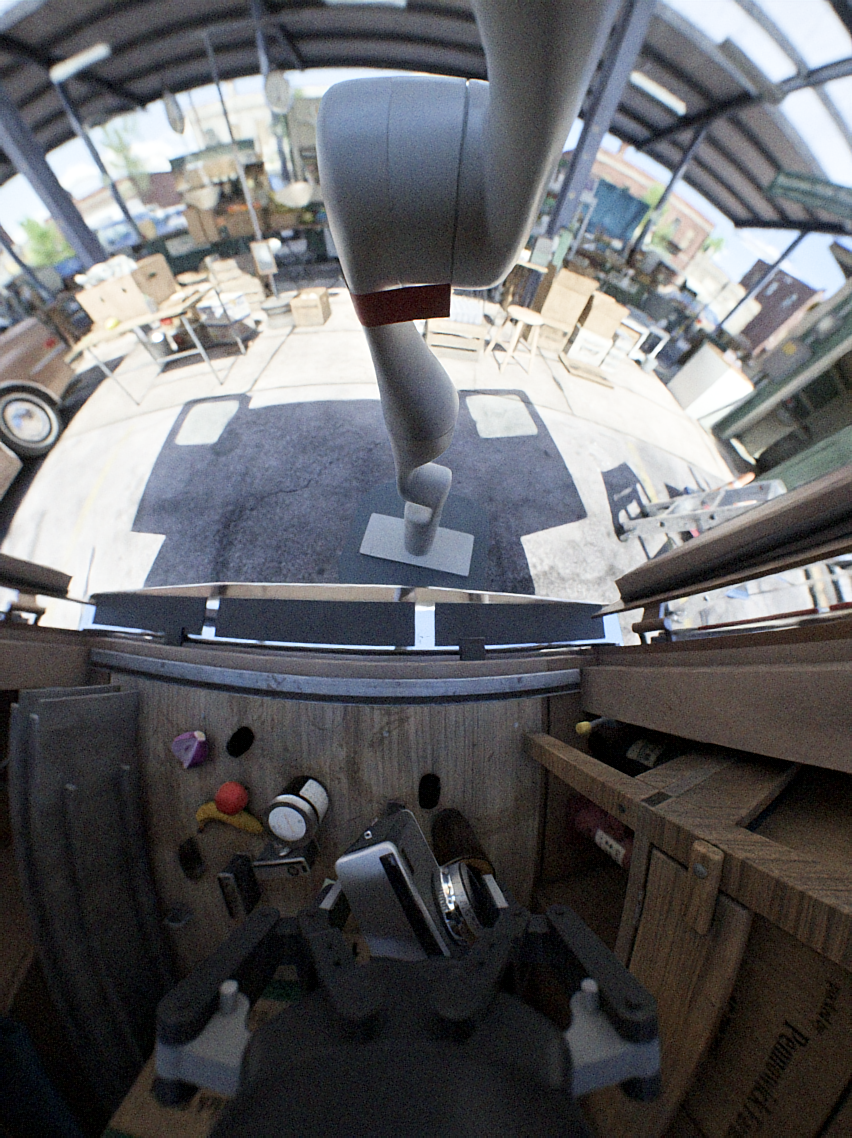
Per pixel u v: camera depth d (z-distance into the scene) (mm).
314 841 324
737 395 1616
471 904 78
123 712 298
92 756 216
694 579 331
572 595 1115
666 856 120
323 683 415
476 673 467
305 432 1190
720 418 1998
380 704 423
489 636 559
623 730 464
